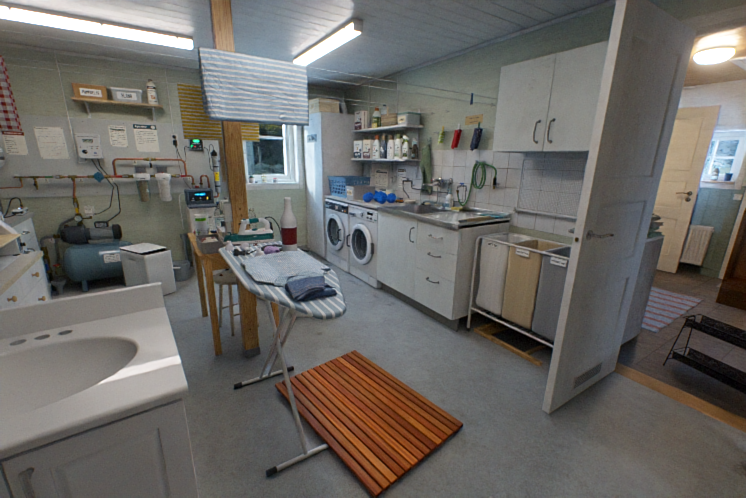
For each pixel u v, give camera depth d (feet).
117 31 8.284
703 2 5.602
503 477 4.919
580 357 6.334
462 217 9.292
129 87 11.625
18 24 8.484
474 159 9.965
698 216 14.074
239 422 5.848
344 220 13.100
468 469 5.036
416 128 11.722
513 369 7.483
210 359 7.647
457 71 10.071
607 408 6.344
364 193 12.651
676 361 7.901
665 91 5.635
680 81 5.817
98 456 2.390
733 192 13.133
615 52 4.563
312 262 4.938
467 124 10.002
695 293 12.112
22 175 10.692
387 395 6.383
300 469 4.987
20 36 9.358
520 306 7.780
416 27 8.211
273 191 15.111
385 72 12.509
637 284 7.988
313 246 15.889
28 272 6.961
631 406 6.407
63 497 2.332
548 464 5.144
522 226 8.934
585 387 6.783
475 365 7.604
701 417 6.160
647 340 8.820
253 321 7.619
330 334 8.829
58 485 2.299
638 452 5.388
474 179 9.944
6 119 5.511
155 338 3.301
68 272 10.867
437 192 11.210
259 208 14.955
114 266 11.435
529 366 7.603
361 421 5.726
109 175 11.600
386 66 11.698
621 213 5.827
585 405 6.412
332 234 14.335
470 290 8.991
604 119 4.778
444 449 5.378
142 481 2.605
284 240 5.616
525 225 8.857
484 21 7.785
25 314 3.297
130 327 3.503
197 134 7.542
